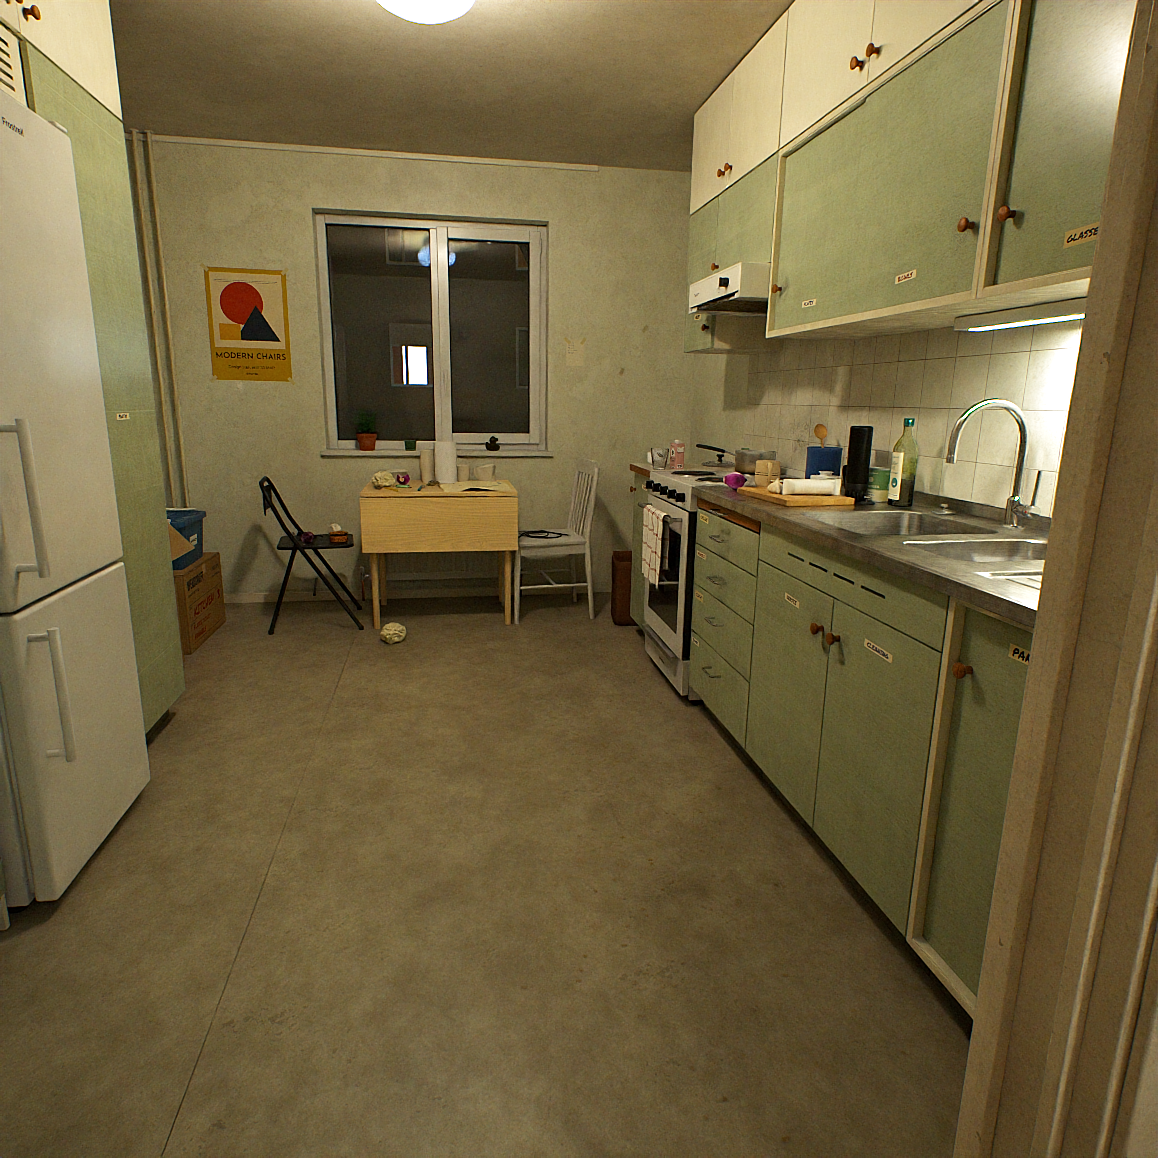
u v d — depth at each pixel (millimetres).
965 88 1726
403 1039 1478
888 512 2278
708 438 4451
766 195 2761
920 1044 1486
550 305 4463
